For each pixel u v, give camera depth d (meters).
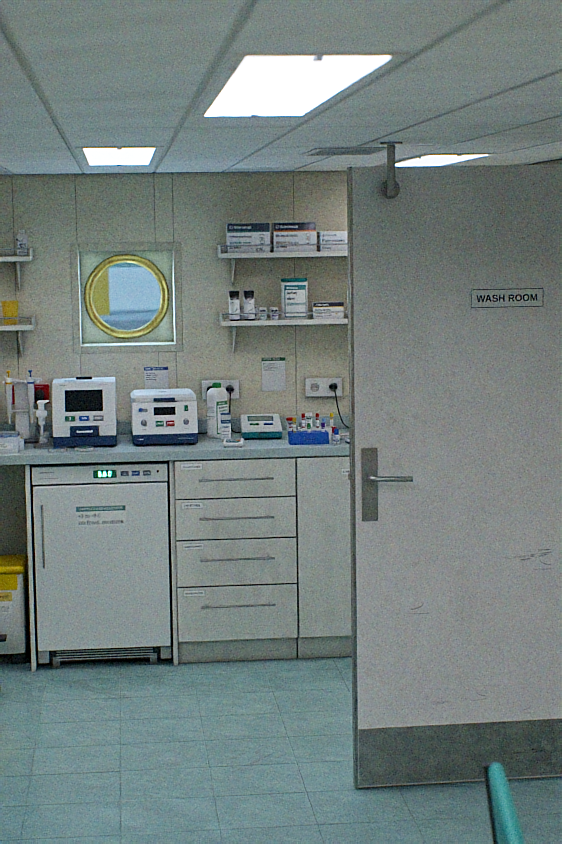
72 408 6.870
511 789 5.307
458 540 5.271
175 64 2.640
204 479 6.743
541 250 5.202
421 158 6.125
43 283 7.241
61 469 6.748
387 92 3.227
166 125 4.123
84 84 2.964
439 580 5.277
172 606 6.850
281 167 6.867
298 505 6.833
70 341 7.281
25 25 2.122
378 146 5.268
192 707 6.275
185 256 7.288
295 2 1.944
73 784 5.418
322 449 6.814
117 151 5.281
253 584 7.262
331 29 2.210
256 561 6.843
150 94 3.199
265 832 4.958
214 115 3.734
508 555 5.298
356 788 5.336
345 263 7.360
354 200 5.107
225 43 2.404
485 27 2.218
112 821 5.072
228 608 6.853
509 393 5.240
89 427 6.865
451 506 5.256
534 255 5.201
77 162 6.242
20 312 7.245
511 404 5.245
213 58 2.607
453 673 5.318
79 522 6.775
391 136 4.725
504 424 5.249
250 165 6.608
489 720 5.351
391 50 2.481
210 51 2.460
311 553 6.861
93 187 7.216
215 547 6.819
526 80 3.022
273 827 4.999
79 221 7.226
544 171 5.175
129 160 5.931
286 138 4.743
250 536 6.829
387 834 4.927
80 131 4.302
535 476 5.281
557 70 2.894
